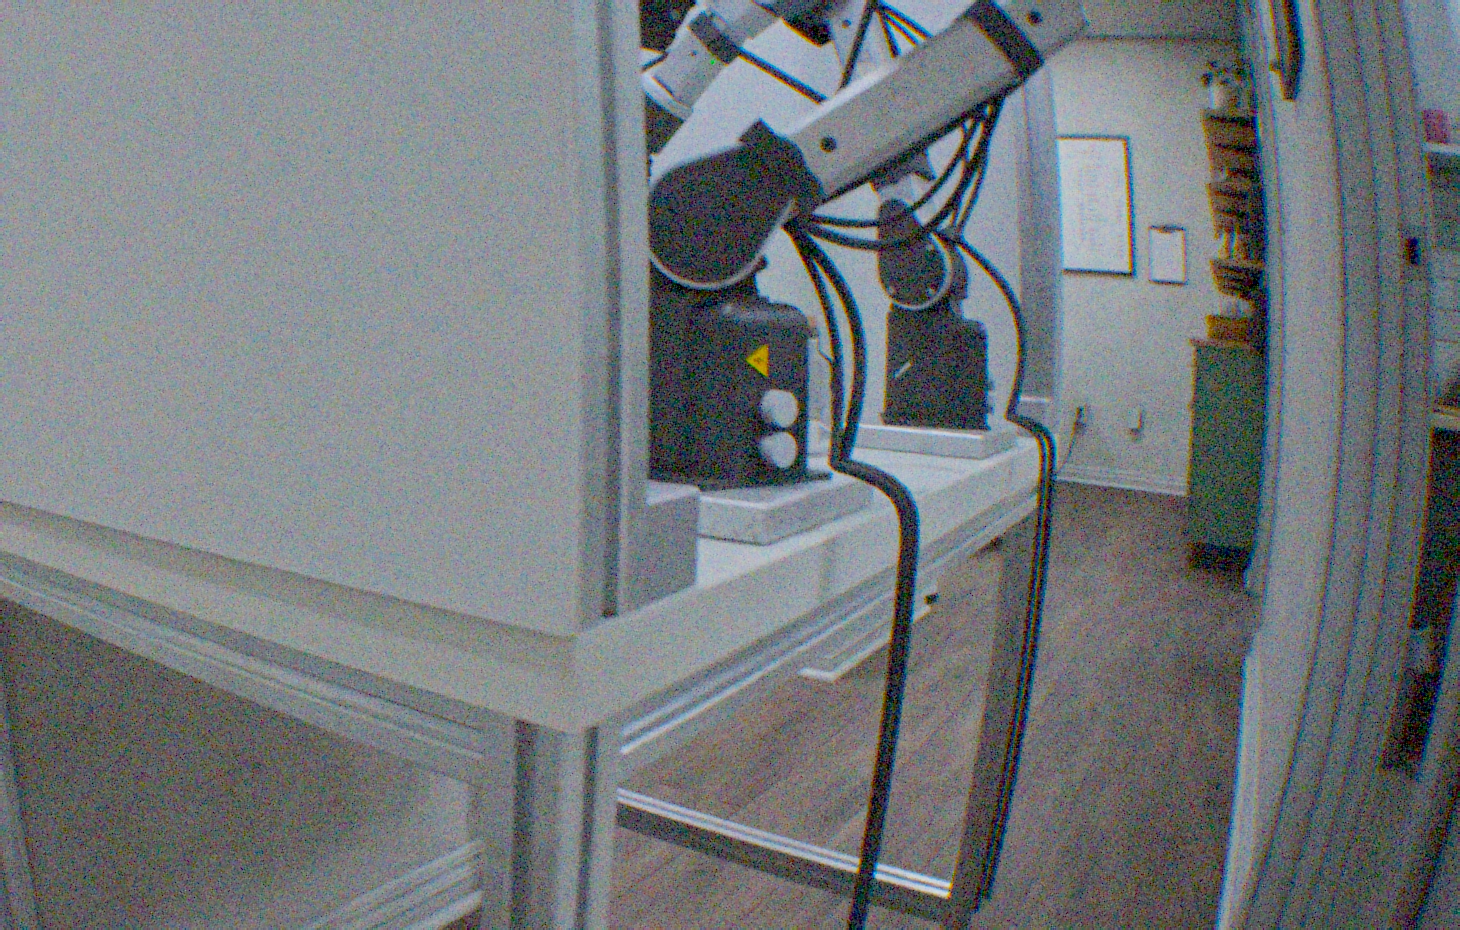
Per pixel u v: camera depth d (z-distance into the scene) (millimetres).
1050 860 1412
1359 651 832
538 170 304
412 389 354
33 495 569
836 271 496
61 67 498
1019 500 858
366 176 356
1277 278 2527
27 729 999
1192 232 4461
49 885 1030
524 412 322
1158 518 4107
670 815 1276
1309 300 1269
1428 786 286
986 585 3115
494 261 322
